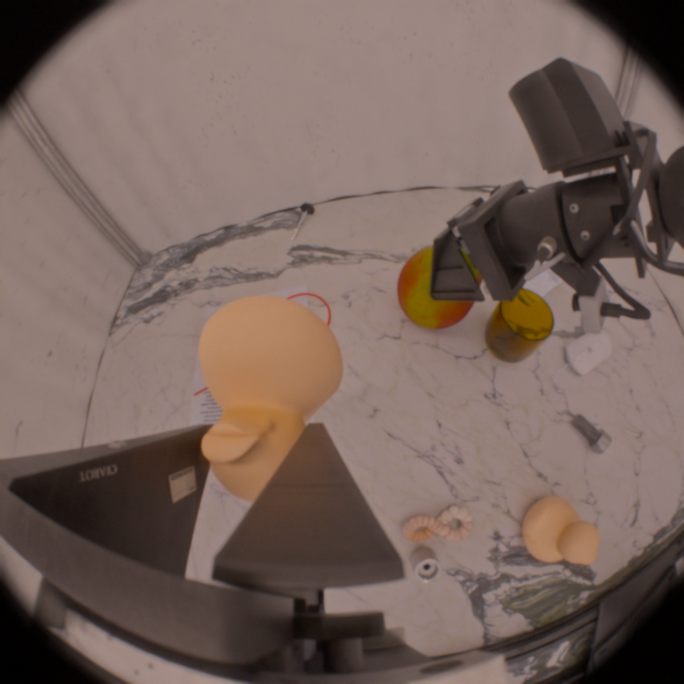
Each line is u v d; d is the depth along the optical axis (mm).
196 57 228
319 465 52
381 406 329
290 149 439
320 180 512
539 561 191
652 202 53
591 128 63
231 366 99
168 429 362
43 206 279
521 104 90
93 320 462
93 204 410
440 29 211
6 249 207
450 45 236
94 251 459
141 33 141
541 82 68
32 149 196
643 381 247
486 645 147
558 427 265
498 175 484
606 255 104
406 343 364
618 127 56
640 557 124
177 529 66
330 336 123
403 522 258
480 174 488
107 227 467
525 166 443
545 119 83
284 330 102
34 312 293
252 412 99
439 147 440
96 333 465
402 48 255
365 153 456
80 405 397
